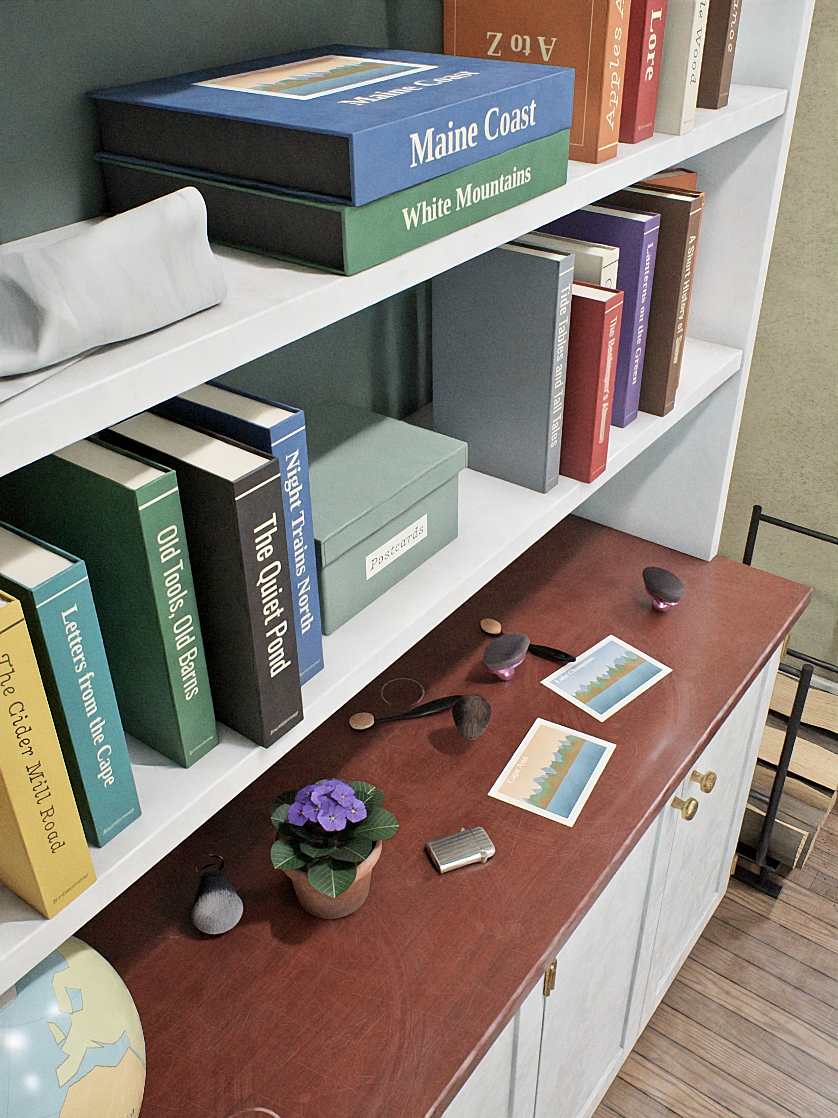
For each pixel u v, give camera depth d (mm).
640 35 958
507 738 1298
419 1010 993
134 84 794
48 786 625
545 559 1629
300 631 824
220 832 1176
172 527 678
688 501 1592
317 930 1067
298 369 1074
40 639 614
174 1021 985
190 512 708
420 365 1252
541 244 1087
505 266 1005
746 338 1417
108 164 794
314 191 692
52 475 693
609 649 1441
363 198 675
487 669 1367
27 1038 679
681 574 1593
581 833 1171
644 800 1212
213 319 632
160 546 675
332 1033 974
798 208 1921
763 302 2041
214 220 753
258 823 1186
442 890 1108
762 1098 1747
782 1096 1750
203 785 761
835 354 2003
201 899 1043
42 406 535
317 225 697
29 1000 695
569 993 1287
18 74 729
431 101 731
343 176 673
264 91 767
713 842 1738
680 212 1126
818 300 1976
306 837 1028
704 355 1411
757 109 1186
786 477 2182
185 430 731
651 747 1284
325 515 874
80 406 553
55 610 611
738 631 1475
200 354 611
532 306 1007
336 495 901
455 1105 1059
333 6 949
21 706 588
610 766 1257
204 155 734
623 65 924
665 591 1471
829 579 2231
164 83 797
